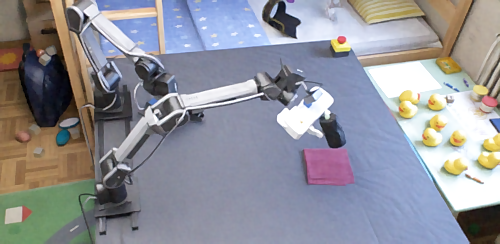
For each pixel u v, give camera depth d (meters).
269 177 1.692
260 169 1.715
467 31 2.707
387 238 1.545
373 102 1.994
